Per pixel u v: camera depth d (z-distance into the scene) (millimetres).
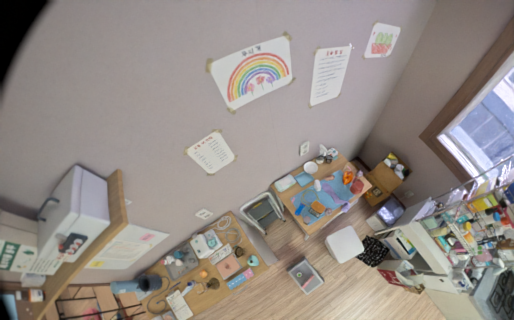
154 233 654
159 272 852
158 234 685
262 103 570
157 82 267
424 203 1273
